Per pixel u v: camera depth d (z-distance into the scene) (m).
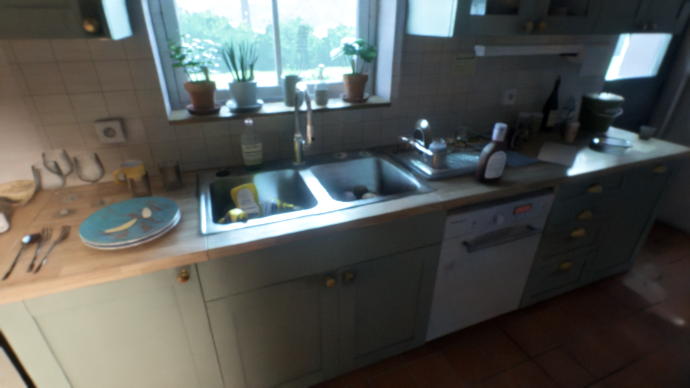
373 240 1.217
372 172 1.645
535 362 1.658
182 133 1.388
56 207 1.171
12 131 1.182
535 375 1.597
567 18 1.437
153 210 1.103
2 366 0.881
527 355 1.692
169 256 0.935
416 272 1.393
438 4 1.308
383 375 1.590
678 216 2.725
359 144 1.721
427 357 1.677
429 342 1.756
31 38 0.842
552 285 1.871
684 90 2.569
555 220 1.613
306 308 1.247
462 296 1.585
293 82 1.493
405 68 1.638
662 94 2.641
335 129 1.636
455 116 1.873
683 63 2.497
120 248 0.966
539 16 1.379
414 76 1.675
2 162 1.208
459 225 1.359
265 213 1.243
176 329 1.074
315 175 1.536
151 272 0.953
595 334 1.810
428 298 1.485
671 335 1.808
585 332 1.821
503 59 1.832
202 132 1.416
